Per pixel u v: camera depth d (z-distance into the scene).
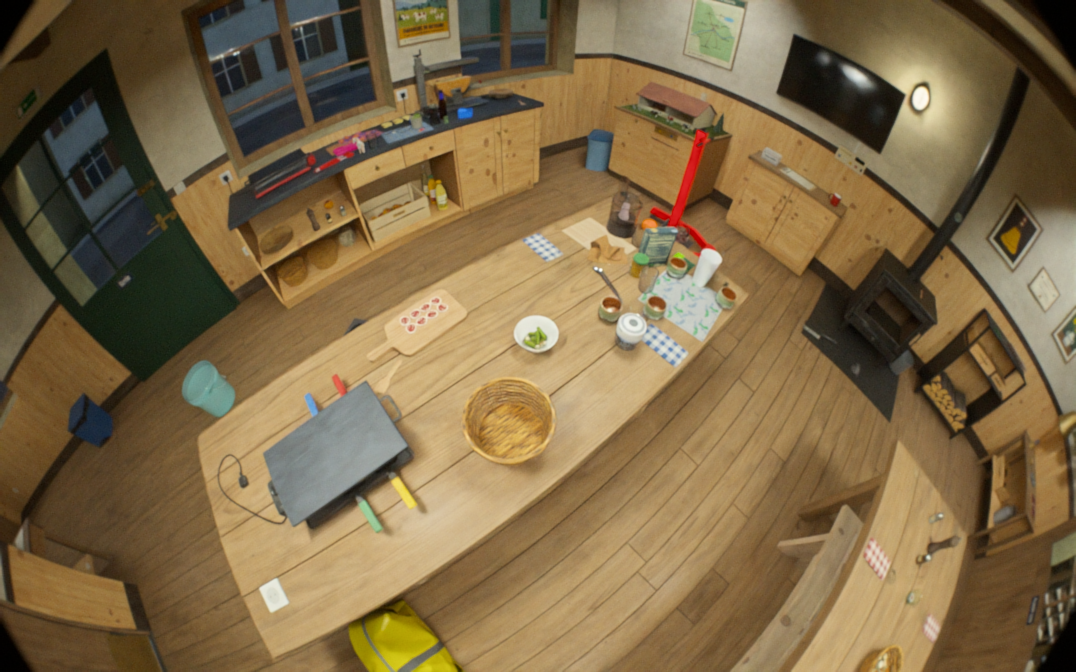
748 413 1.798
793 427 1.729
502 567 1.347
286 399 0.995
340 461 0.786
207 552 1.137
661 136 2.561
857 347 2.095
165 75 0.790
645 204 3.017
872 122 1.403
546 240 1.463
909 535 0.647
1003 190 0.636
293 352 1.977
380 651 0.831
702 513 1.476
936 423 1.624
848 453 1.591
